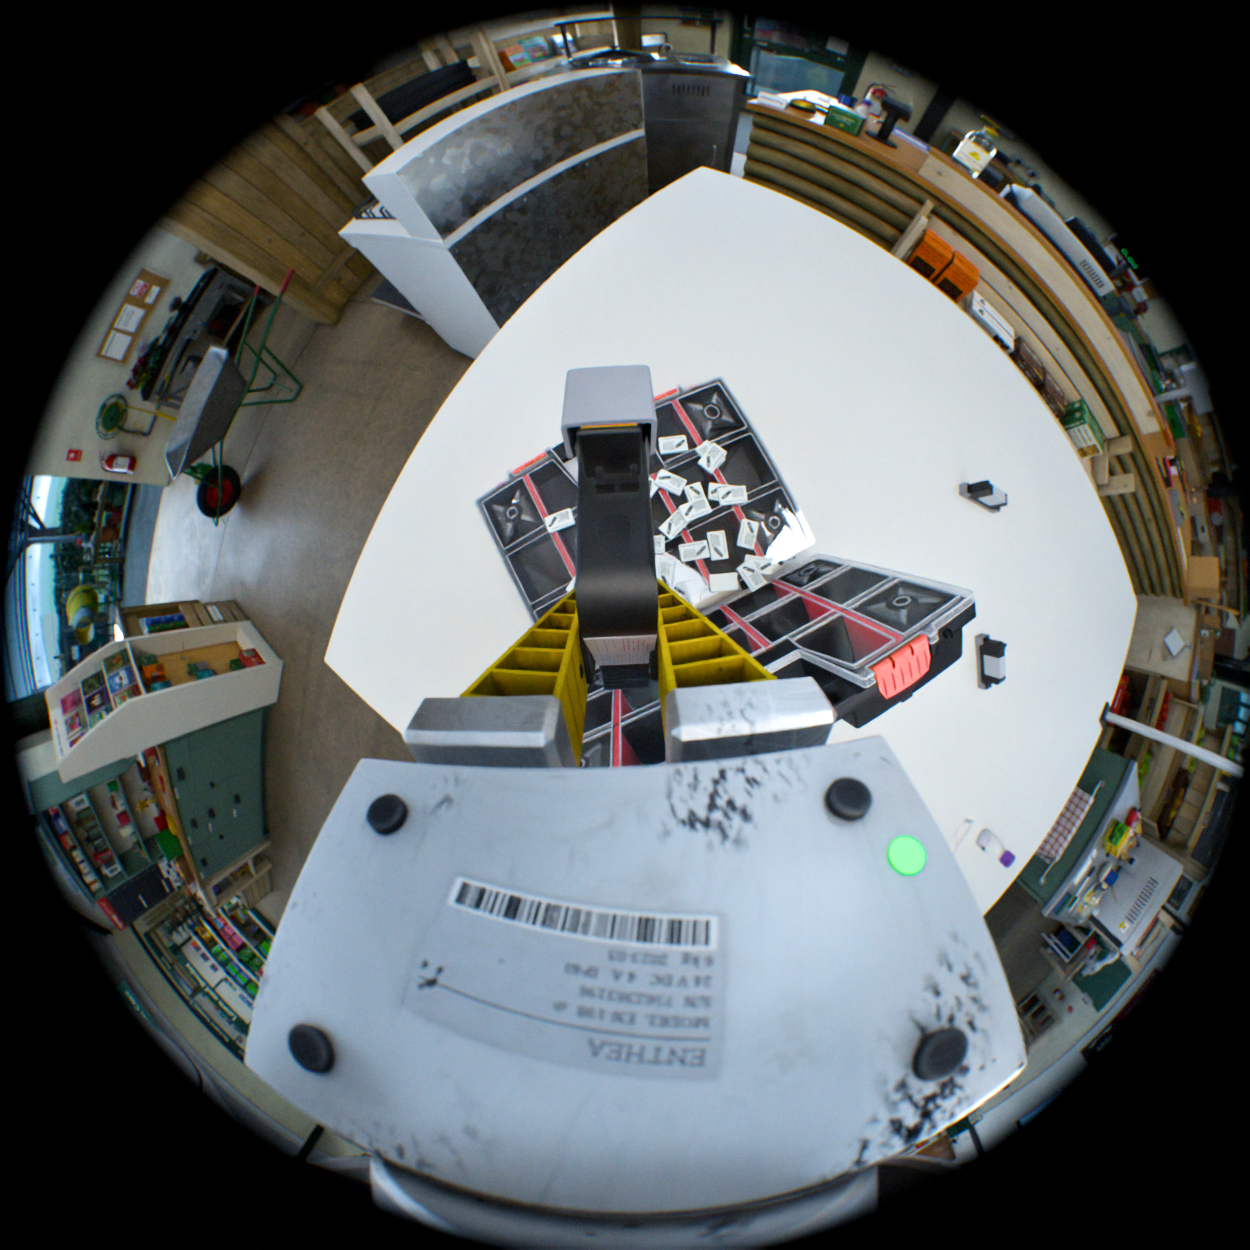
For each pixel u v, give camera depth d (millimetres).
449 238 397
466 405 444
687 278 398
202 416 705
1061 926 1404
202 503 1065
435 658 489
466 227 398
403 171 179
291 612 1387
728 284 396
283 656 1421
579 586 72
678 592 396
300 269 696
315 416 1261
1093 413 357
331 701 1421
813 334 398
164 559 1485
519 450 448
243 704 1190
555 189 424
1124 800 364
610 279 406
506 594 472
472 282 550
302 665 1414
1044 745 441
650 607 74
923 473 413
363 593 486
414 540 471
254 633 1392
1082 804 527
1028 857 472
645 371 68
